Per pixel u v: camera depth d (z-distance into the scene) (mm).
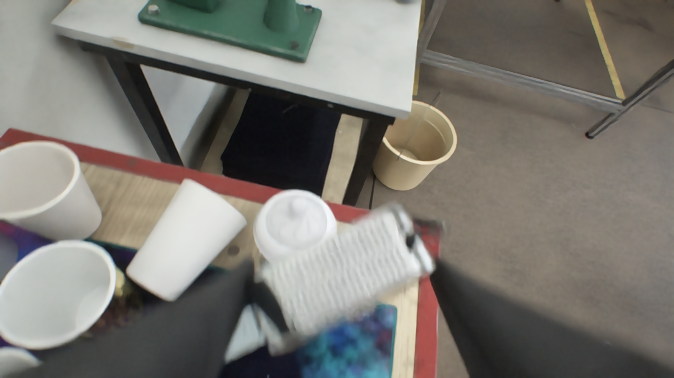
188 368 74
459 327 98
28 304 270
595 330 1228
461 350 97
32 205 345
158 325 78
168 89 833
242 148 971
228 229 341
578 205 1499
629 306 1295
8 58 432
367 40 539
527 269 1306
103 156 416
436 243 429
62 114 535
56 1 480
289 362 338
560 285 1294
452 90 1742
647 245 1449
